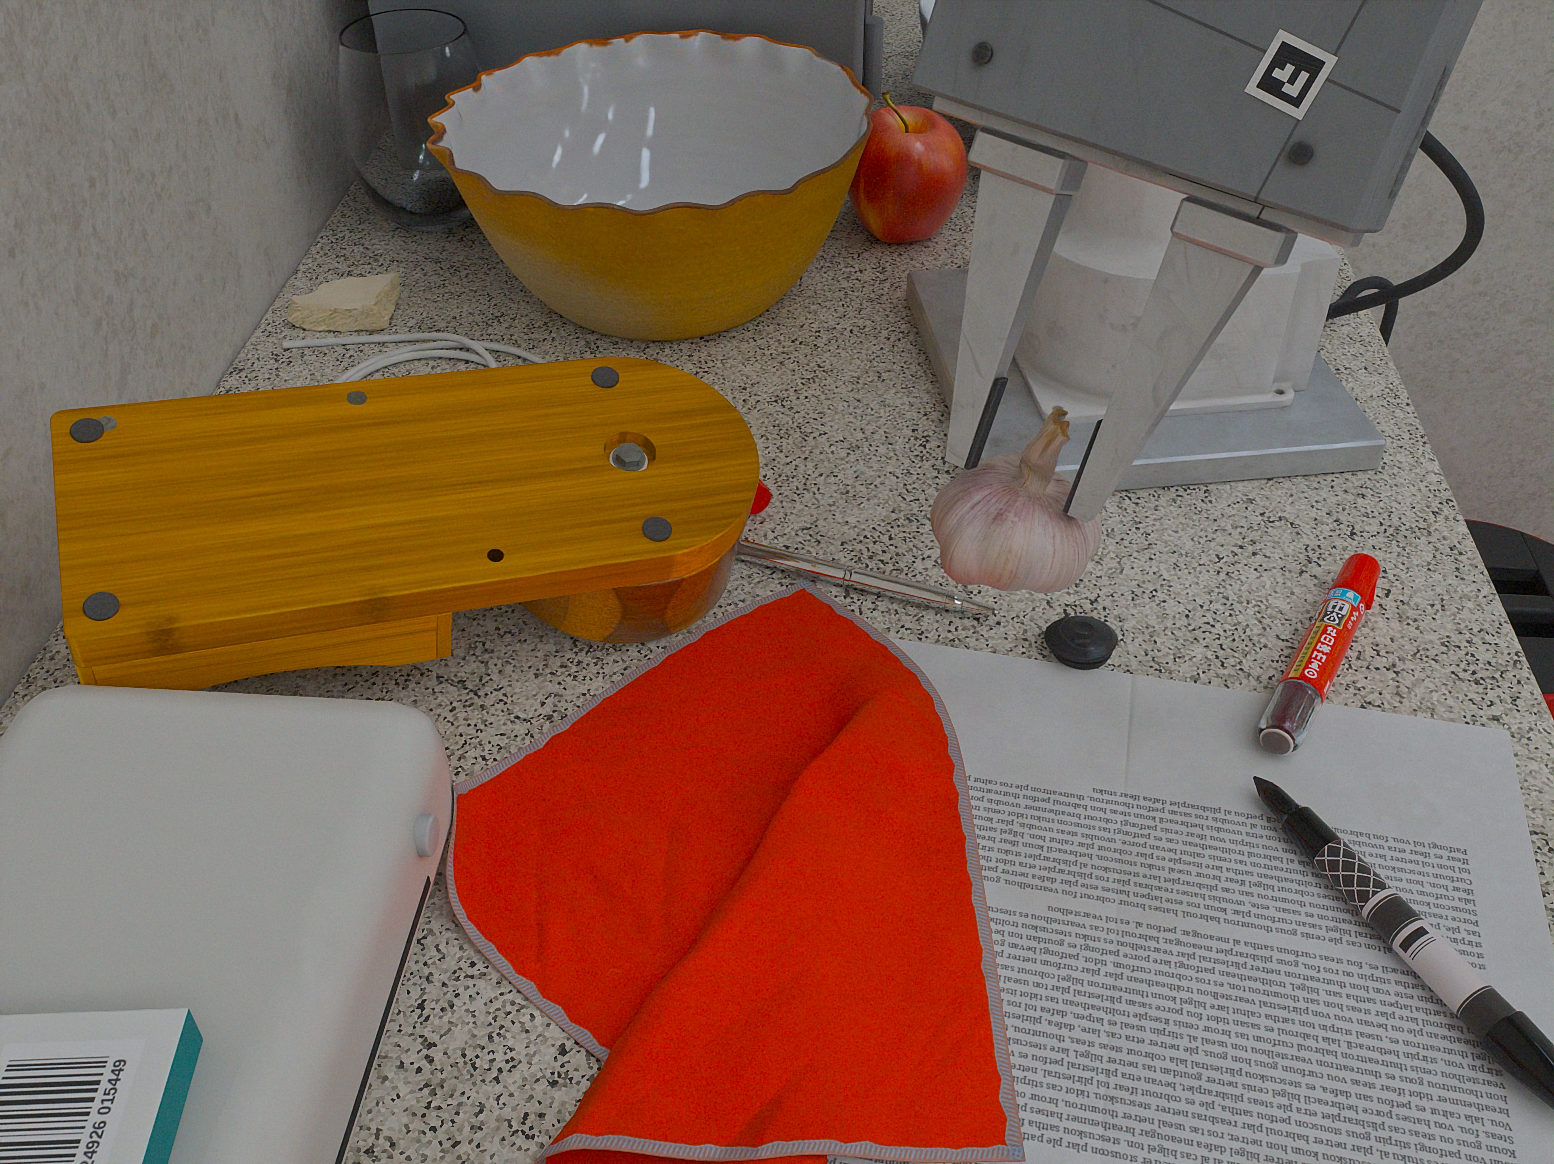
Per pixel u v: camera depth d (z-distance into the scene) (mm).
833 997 490
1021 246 460
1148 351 447
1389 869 536
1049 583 482
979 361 476
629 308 780
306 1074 406
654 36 898
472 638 639
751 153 907
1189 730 590
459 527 571
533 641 637
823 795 543
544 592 576
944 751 580
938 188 866
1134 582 662
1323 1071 475
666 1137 451
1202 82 406
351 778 478
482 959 513
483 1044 488
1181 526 692
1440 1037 483
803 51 874
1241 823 553
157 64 723
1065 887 532
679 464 610
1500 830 549
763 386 788
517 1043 488
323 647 560
